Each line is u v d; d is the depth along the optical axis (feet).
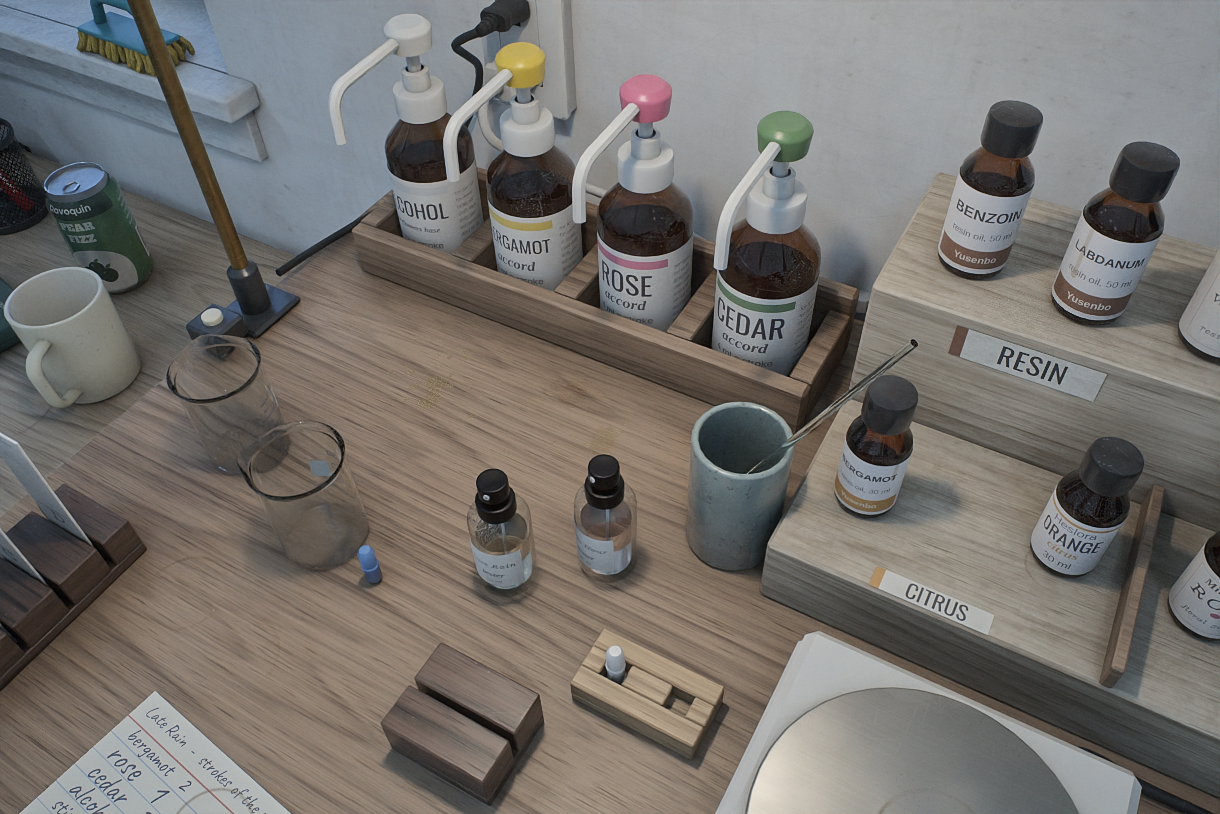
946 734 1.347
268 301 2.281
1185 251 1.705
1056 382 1.599
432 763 1.500
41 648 1.695
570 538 1.847
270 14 2.638
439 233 2.260
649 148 1.861
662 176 1.885
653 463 1.968
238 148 3.073
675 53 2.083
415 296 2.334
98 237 2.980
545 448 2.001
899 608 1.570
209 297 3.152
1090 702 1.485
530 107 1.950
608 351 2.125
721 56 2.032
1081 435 1.647
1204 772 1.460
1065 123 1.766
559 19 2.103
